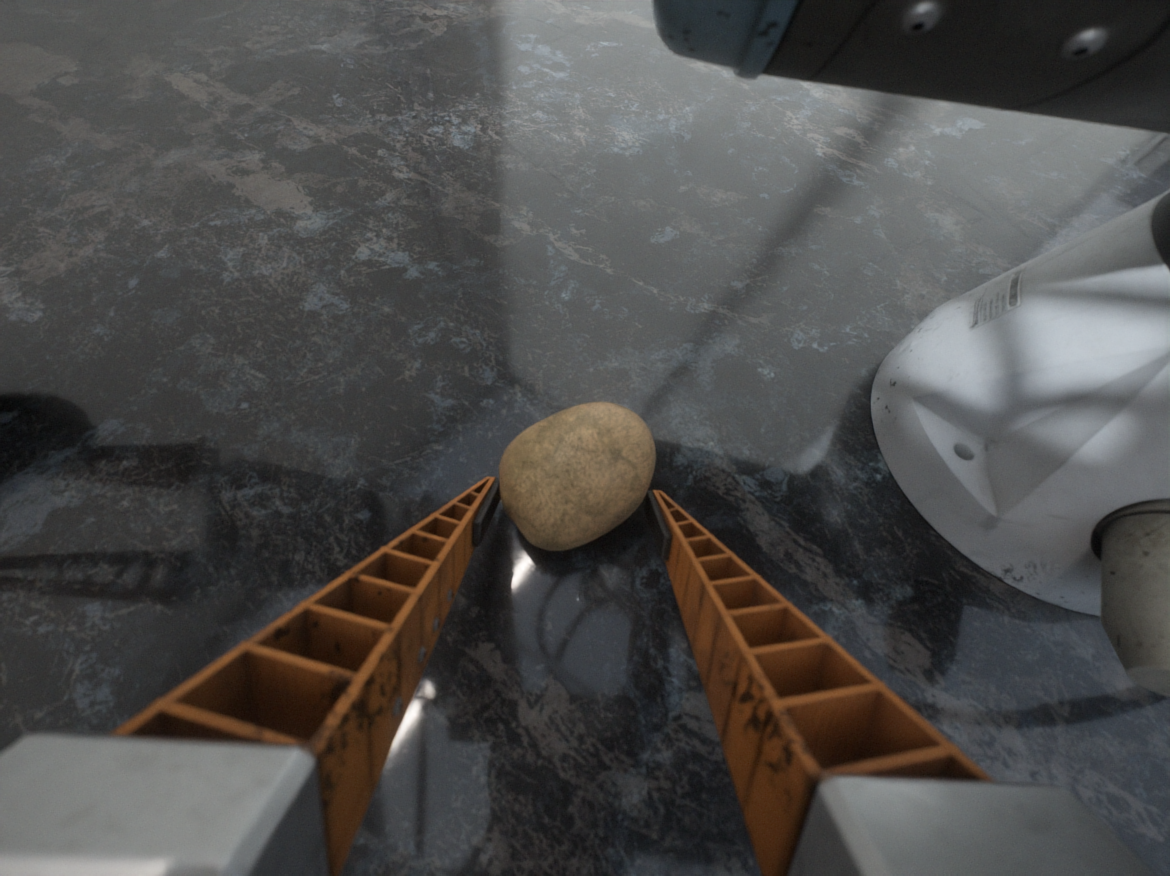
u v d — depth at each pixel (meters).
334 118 0.262
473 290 0.200
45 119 0.252
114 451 0.157
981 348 0.135
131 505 0.148
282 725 0.059
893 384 0.164
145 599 0.134
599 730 0.122
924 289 0.210
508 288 0.201
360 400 0.170
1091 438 0.111
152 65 0.285
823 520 0.153
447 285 0.201
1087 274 0.116
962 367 0.139
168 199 0.223
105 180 0.228
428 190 0.233
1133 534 0.108
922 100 0.296
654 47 0.320
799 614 0.077
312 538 0.145
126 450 0.157
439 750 0.119
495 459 0.160
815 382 0.181
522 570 0.142
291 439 0.161
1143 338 0.102
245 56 0.294
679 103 0.284
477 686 0.126
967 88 0.064
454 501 0.115
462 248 0.213
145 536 0.143
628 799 0.115
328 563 0.141
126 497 0.149
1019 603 0.142
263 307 0.191
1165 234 0.103
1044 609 0.141
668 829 0.113
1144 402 0.103
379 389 0.173
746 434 0.169
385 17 0.329
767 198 0.239
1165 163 0.269
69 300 0.189
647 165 0.250
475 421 0.167
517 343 0.186
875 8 0.052
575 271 0.208
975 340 0.138
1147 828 0.116
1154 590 0.098
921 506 0.154
